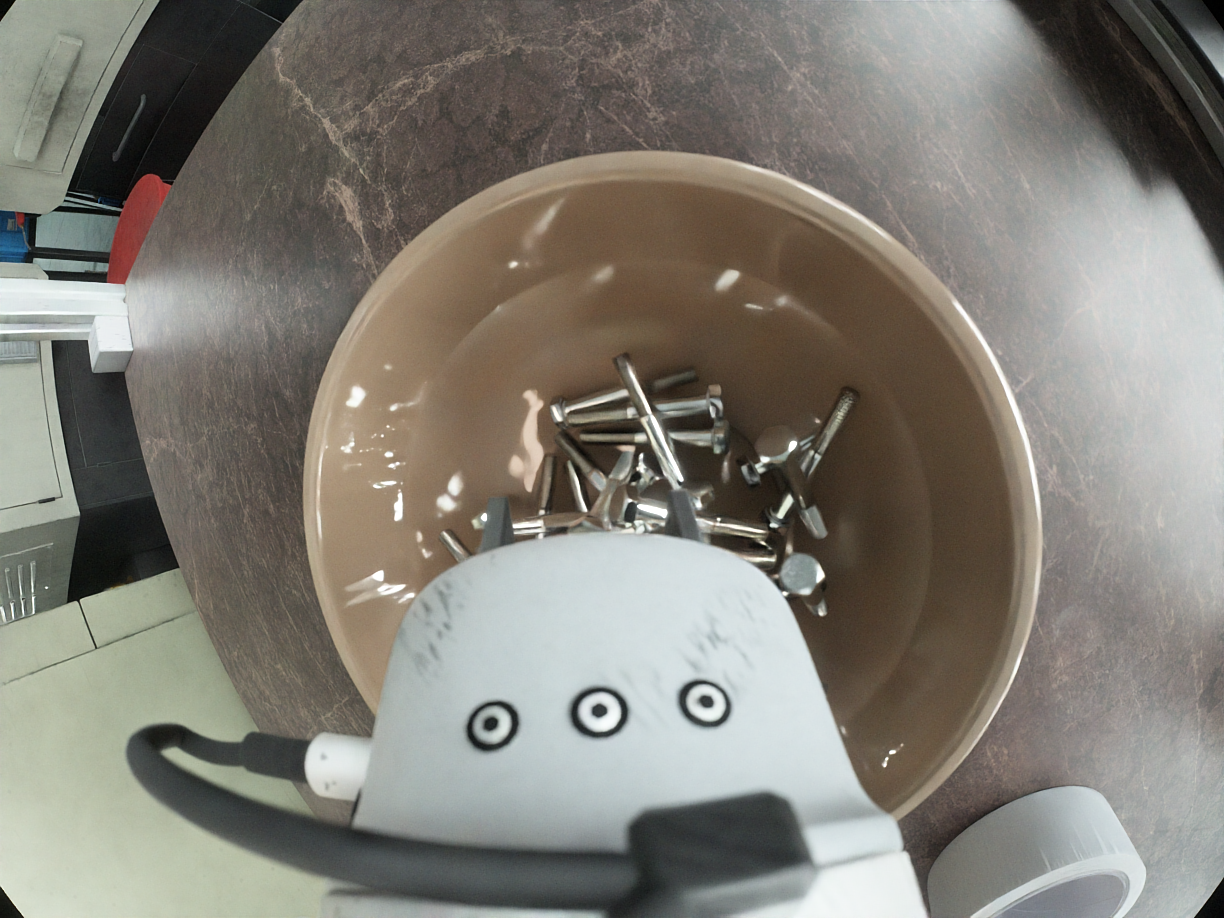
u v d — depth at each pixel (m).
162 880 0.212
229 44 0.852
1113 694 0.123
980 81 0.117
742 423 0.151
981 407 0.081
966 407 0.085
